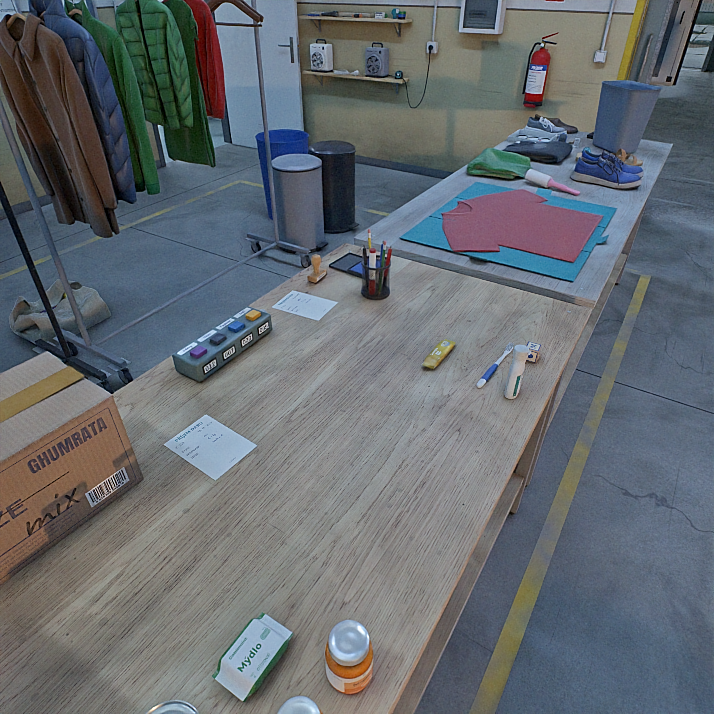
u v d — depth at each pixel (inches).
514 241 67.28
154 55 88.62
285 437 39.34
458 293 57.16
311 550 31.60
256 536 32.39
